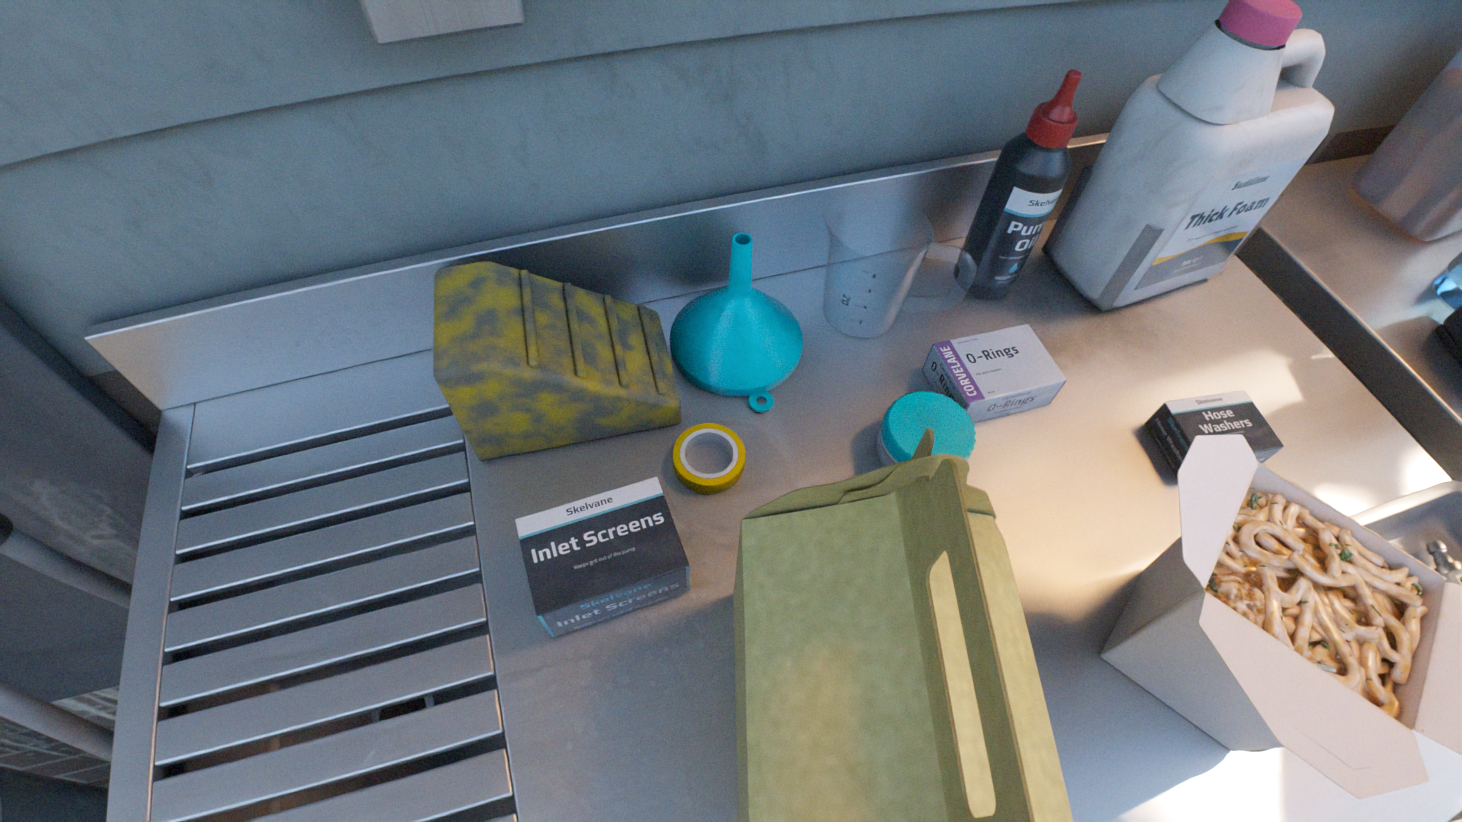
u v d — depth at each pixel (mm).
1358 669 270
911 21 426
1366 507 440
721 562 403
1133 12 471
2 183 320
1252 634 267
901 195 517
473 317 383
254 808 399
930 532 228
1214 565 289
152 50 296
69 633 619
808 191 485
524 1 339
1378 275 582
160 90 310
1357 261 592
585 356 412
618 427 441
